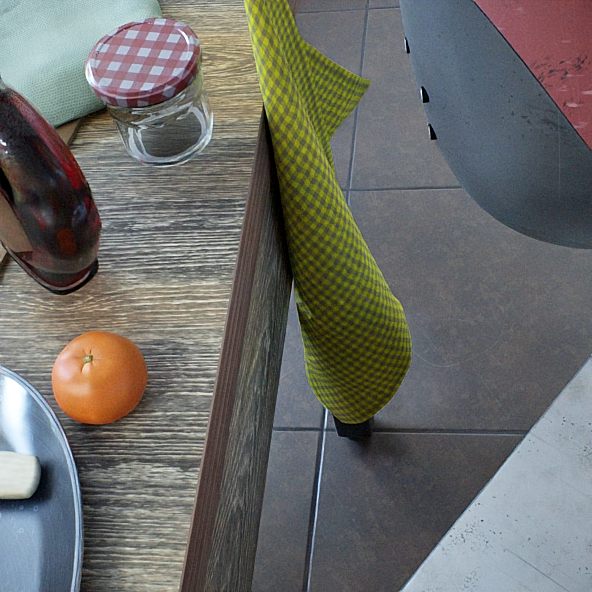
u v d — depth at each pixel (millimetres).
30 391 627
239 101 767
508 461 675
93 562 582
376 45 1849
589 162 369
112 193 735
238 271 685
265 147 761
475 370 1458
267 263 792
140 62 699
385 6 1902
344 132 1744
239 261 688
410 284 1554
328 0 1934
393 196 1653
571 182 377
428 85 396
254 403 750
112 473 611
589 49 348
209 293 674
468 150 395
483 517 657
